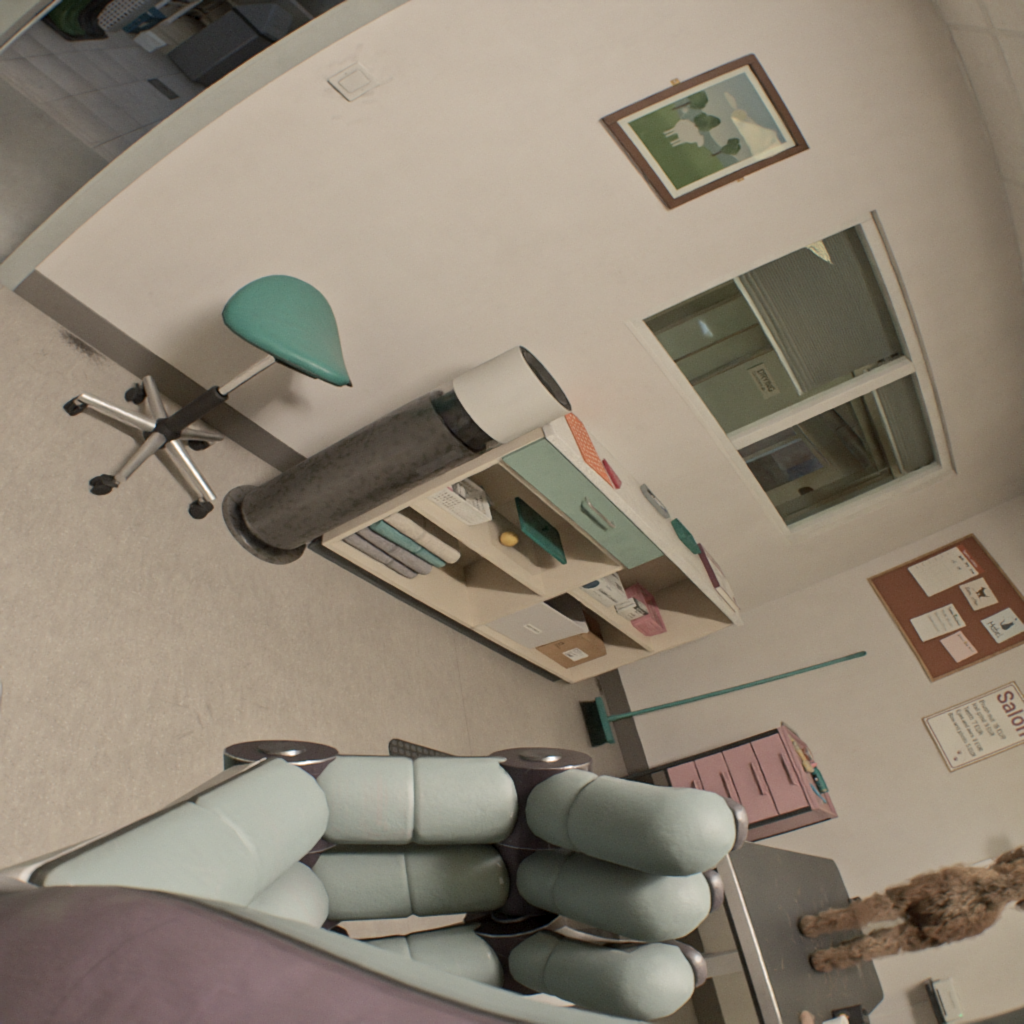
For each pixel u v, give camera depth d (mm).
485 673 2677
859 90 1414
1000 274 1942
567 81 1376
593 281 1871
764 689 3153
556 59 1324
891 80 1385
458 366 2057
